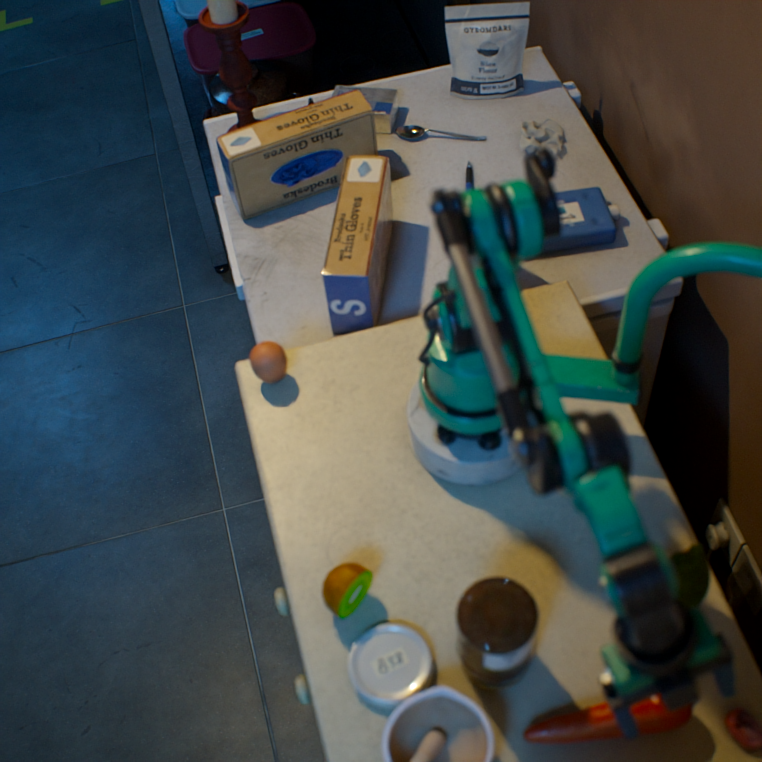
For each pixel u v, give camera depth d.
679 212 1.485
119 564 2.147
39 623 2.078
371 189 1.340
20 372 2.470
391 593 1.052
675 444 1.742
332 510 1.113
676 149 1.437
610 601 0.648
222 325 2.510
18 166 2.924
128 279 2.623
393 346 1.238
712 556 1.697
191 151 2.281
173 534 2.181
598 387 1.074
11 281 2.653
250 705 1.951
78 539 2.188
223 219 1.501
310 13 2.916
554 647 1.006
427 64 2.879
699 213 1.420
